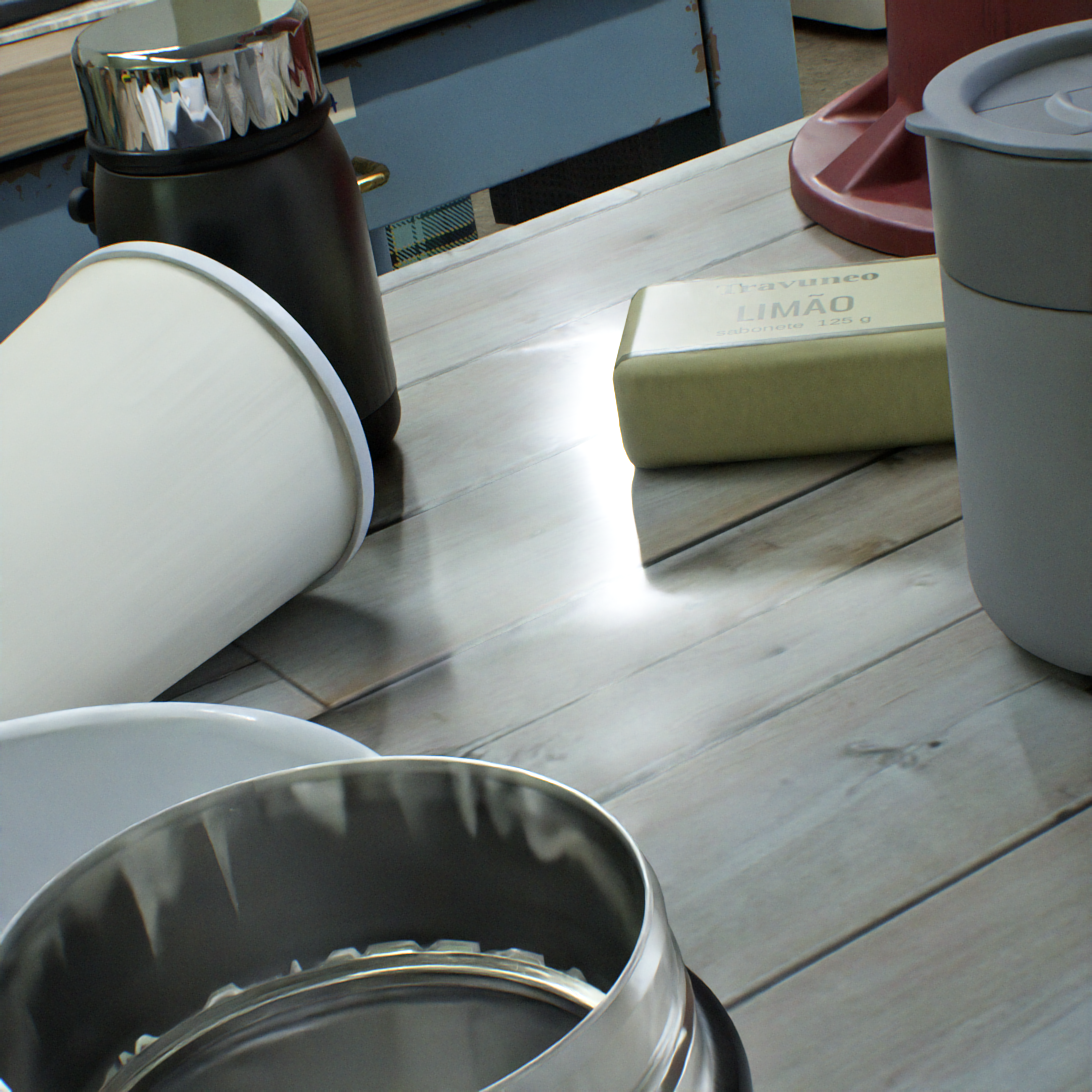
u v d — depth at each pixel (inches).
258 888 11.36
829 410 24.45
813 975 17.49
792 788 19.62
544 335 28.77
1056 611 19.79
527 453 25.96
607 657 21.91
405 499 25.41
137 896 11.05
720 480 24.70
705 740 20.45
